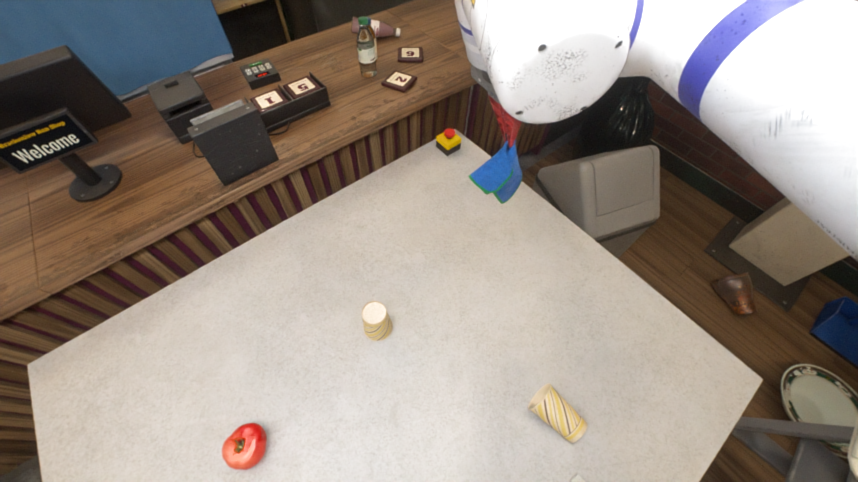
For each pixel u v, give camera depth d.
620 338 0.898
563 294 0.970
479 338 0.900
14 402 1.026
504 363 0.864
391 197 1.167
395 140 1.370
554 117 0.280
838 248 1.518
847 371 1.549
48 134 0.805
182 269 1.129
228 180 0.974
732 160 1.954
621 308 0.945
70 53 0.748
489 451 0.755
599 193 1.165
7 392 0.982
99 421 0.778
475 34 0.289
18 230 0.895
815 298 1.764
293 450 0.754
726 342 1.636
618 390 0.825
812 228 1.563
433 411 0.802
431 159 1.269
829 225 0.179
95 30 1.100
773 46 0.193
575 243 1.066
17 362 0.938
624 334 0.904
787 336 1.649
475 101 1.515
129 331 0.901
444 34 1.485
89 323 1.009
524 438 0.769
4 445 1.113
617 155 1.165
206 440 0.761
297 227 1.097
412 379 0.843
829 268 1.809
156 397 0.810
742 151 0.223
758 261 1.837
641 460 0.741
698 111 0.250
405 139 1.374
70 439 0.755
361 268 1.016
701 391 0.820
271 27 2.952
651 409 0.799
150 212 0.931
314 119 1.152
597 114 1.862
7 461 1.172
